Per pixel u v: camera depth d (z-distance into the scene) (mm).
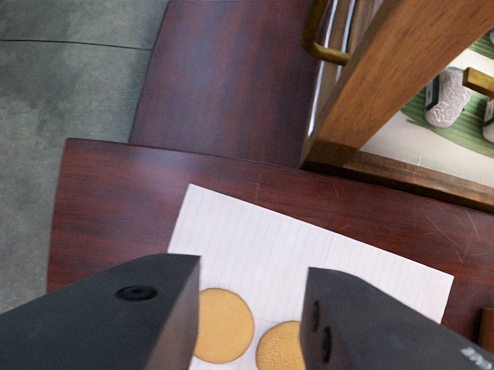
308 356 95
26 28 779
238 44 352
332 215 283
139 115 322
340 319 73
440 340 75
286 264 272
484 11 128
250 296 264
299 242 274
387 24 145
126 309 55
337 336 68
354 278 105
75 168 202
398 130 400
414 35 151
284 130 388
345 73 212
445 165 429
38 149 885
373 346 65
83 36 881
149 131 329
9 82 794
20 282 909
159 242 234
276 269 270
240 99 363
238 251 257
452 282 334
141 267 75
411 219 311
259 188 259
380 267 303
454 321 339
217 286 253
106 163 211
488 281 351
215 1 333
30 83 831
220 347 250
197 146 352
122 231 222
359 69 187
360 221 293
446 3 126
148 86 321
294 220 271
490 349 331
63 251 206
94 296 57
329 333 74
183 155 233
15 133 838
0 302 882
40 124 874
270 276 268
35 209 908
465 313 343
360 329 71
